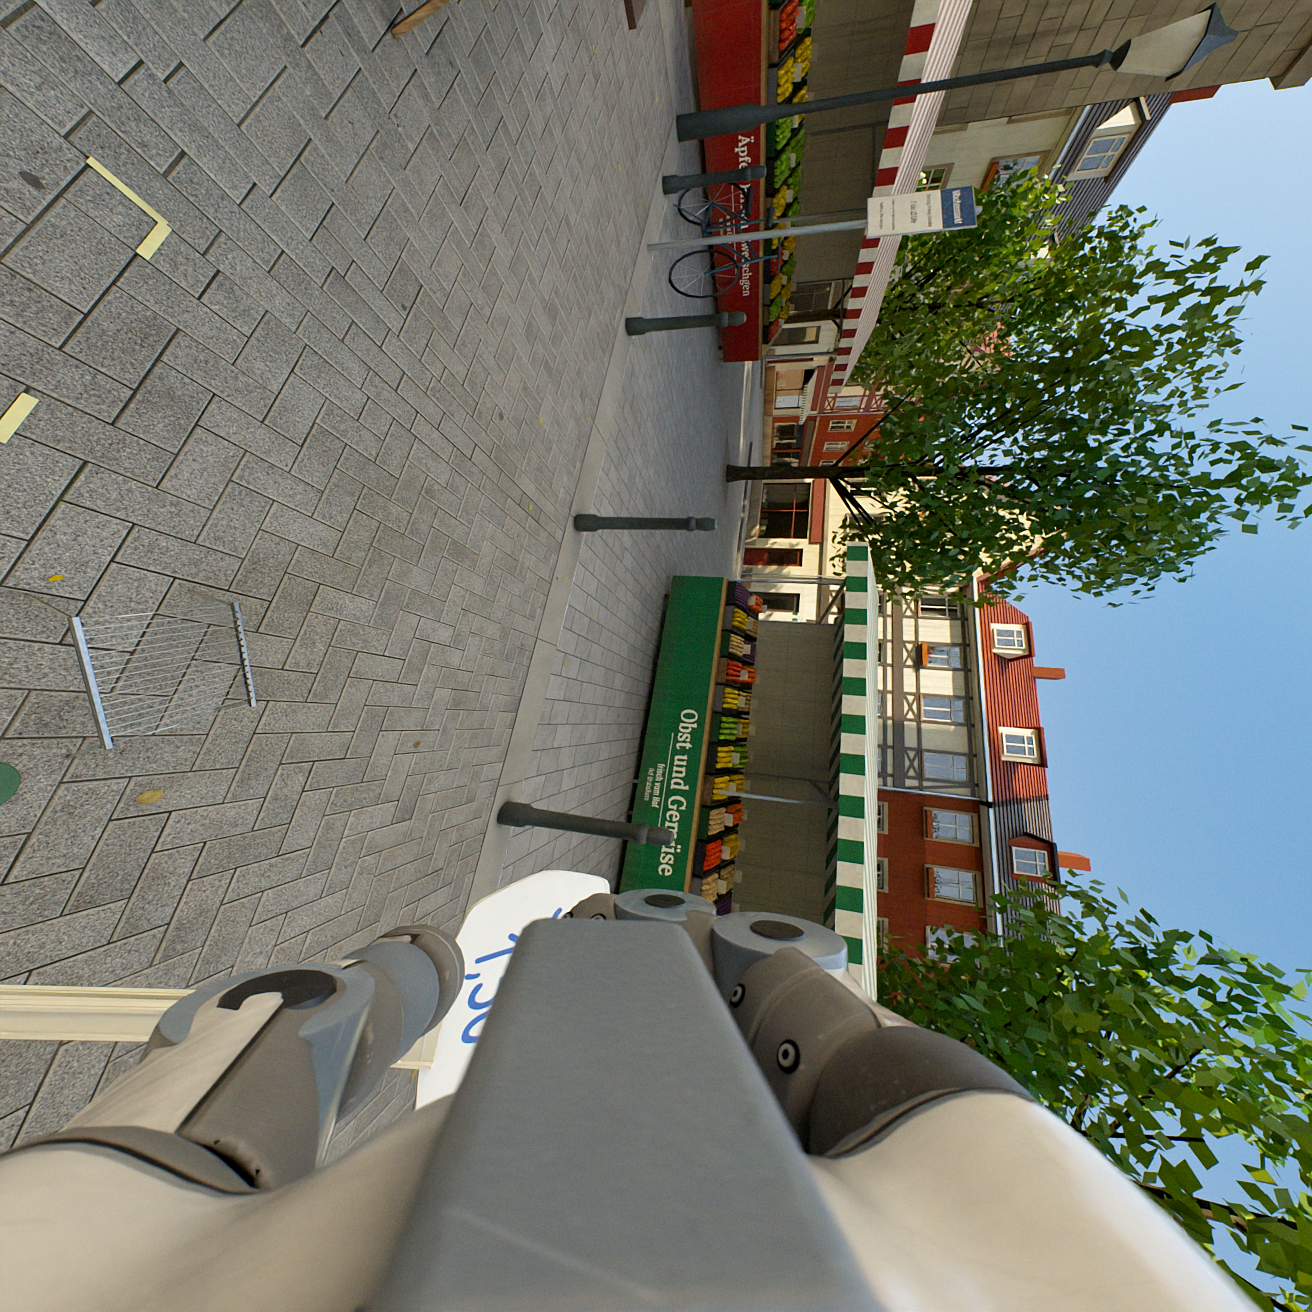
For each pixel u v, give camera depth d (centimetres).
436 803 197.5
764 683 773.5
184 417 102.7
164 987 108.6
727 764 522.9
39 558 84.1
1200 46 369.9
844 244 844.3
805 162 727.7
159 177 95.3
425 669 183.7
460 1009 19.2
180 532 103.8
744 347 845.0
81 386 87.3
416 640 177.5
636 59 341.8
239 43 106.4
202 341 104.7
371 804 163.6
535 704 277.6
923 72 425.7
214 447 108.7
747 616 618.6
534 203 229.9
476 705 220.2
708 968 7.9
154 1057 5.8
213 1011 6.6
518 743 261.8
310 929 145.0
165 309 98.0
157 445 99.1
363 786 159.4
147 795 102.1
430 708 188.9
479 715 222.4
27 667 84.0
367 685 157.2
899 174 515.5
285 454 124.4
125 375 93.0
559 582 294.9
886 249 641.9
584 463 316.1
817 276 908.8
